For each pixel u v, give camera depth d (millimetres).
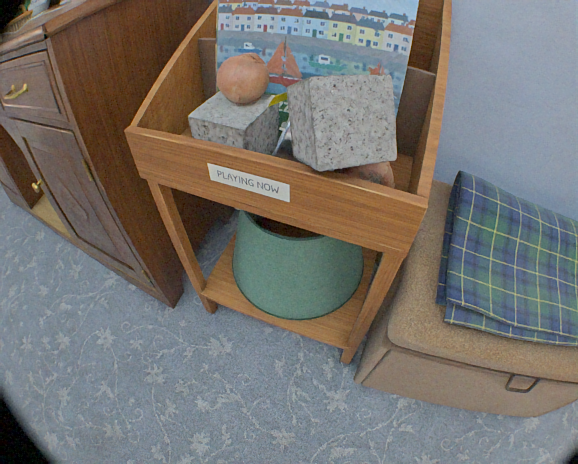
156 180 496
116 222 619
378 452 662
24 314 803
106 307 891
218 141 432
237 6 434
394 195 357
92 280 950
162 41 552
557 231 536
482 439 653
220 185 445
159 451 617
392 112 346
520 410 596
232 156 396
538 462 551
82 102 417
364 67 439
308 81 311
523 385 479
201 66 548
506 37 496
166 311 910
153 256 760
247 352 849
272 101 401
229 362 824
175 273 887
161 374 775
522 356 423
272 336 887
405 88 458
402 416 730
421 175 366
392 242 407
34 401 602
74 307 869
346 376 813
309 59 458
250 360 833
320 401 764
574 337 403
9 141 800
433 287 517
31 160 614
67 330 808
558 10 387
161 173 477
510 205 561
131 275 850
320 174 374
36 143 546
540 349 425
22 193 936
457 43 557
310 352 859
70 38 334
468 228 552
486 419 695
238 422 710
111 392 706
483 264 516
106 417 649
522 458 578
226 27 461
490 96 609
